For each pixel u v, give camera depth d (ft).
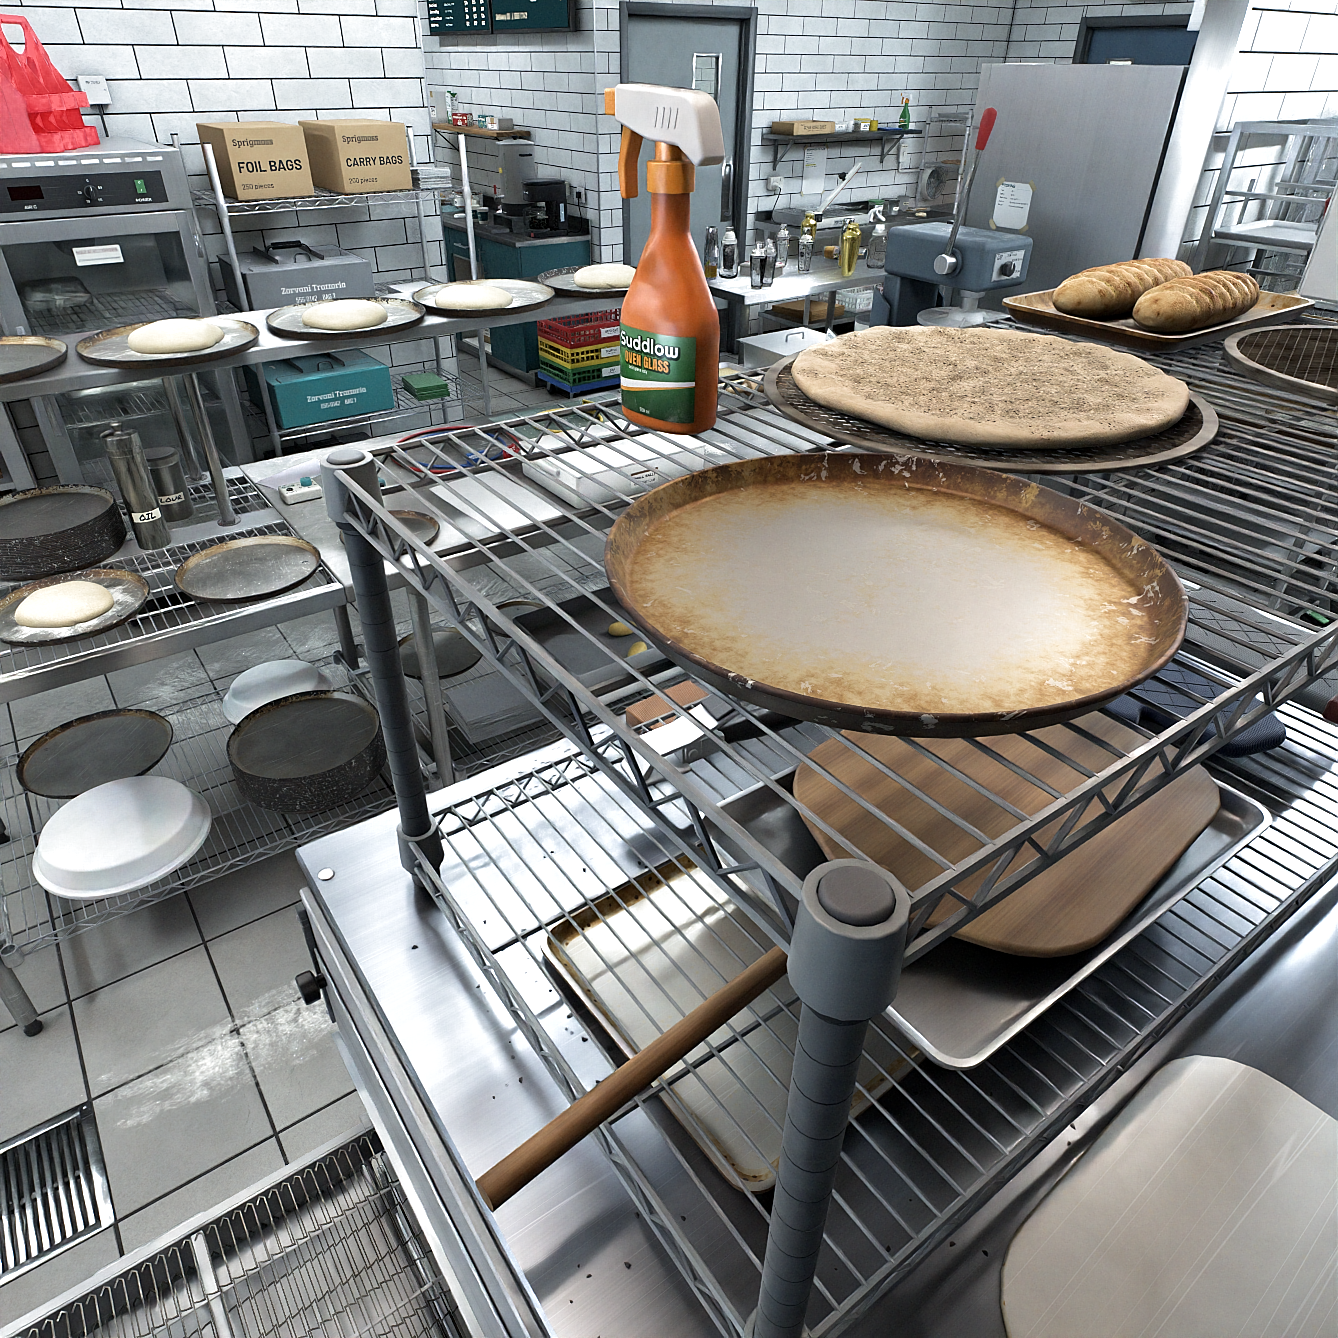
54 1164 6.346
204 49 10.946
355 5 11.623
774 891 1.094
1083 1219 2.040
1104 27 21.333
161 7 10.544
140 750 8.202
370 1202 3.566
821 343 2.779
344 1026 3.119
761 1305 1.575
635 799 1.323
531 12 18.106
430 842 2.764
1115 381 2.526
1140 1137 2.196
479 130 20.061
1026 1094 2.304
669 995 2.292
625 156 2.104
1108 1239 2.005
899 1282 1.853
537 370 20.002
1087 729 3.014
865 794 2.741
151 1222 5.699
